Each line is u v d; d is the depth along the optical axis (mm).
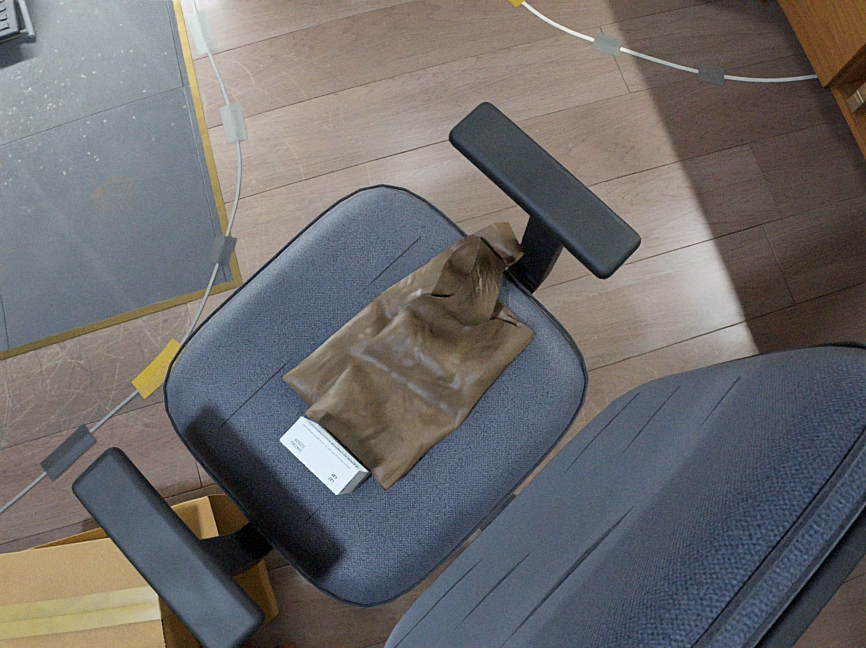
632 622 319
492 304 847
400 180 1453
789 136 1485
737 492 337
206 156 1464
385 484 807
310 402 858
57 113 1491
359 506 848
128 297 1394
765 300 1399
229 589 647
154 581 647
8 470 1313
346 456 740
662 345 1377
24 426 1333
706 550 322
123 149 1470
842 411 333
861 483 309
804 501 311
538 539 543
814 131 1489
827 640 1247
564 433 891
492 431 868
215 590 646
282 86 1503
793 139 1483
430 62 1518
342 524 842
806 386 366
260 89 1502
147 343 1373
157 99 1497
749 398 417
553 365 887
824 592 311
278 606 1262
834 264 1418
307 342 893
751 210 1444
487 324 887
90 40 1535
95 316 1385
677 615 306
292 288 906
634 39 1536
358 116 1487
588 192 739
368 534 838
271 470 856
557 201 736
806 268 1415
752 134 1485
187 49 1525
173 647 927
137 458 1322
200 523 1074
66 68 1518
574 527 502
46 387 1351
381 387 864
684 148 1475
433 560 849
